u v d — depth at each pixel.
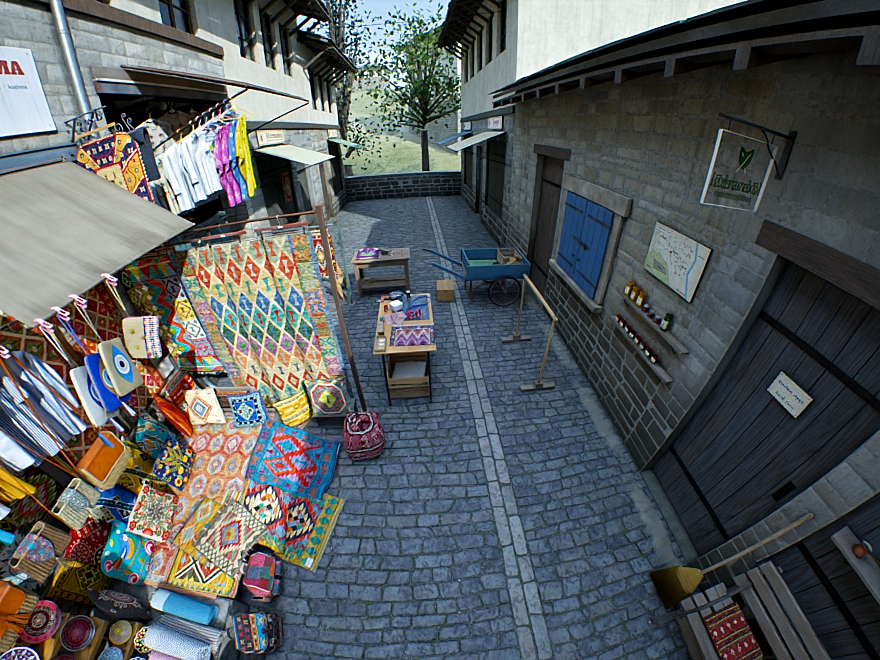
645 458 2.382
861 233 0.745
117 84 1.703
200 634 1.175
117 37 1.579
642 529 2.007
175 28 2.291
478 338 4.231
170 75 2.335
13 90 0.921
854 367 0.866
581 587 1.728
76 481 0.960
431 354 3.970
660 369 2.183
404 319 3.310
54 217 1.103
